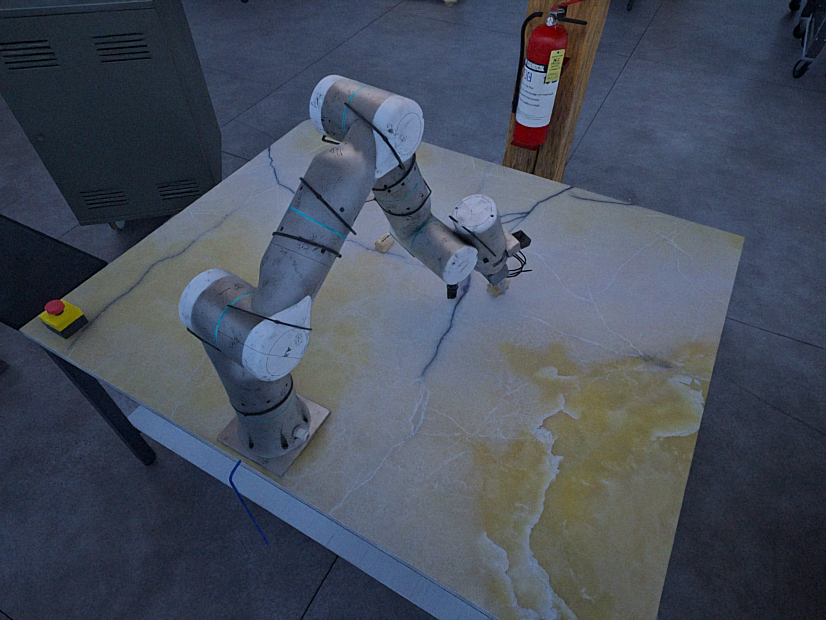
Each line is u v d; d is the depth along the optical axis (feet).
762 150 10.741
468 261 3.761
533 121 6.314
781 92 12.287
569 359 4.252
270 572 5.577
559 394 4.036
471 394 4.039
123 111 7.297
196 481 6.233
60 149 7.497
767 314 7.888
